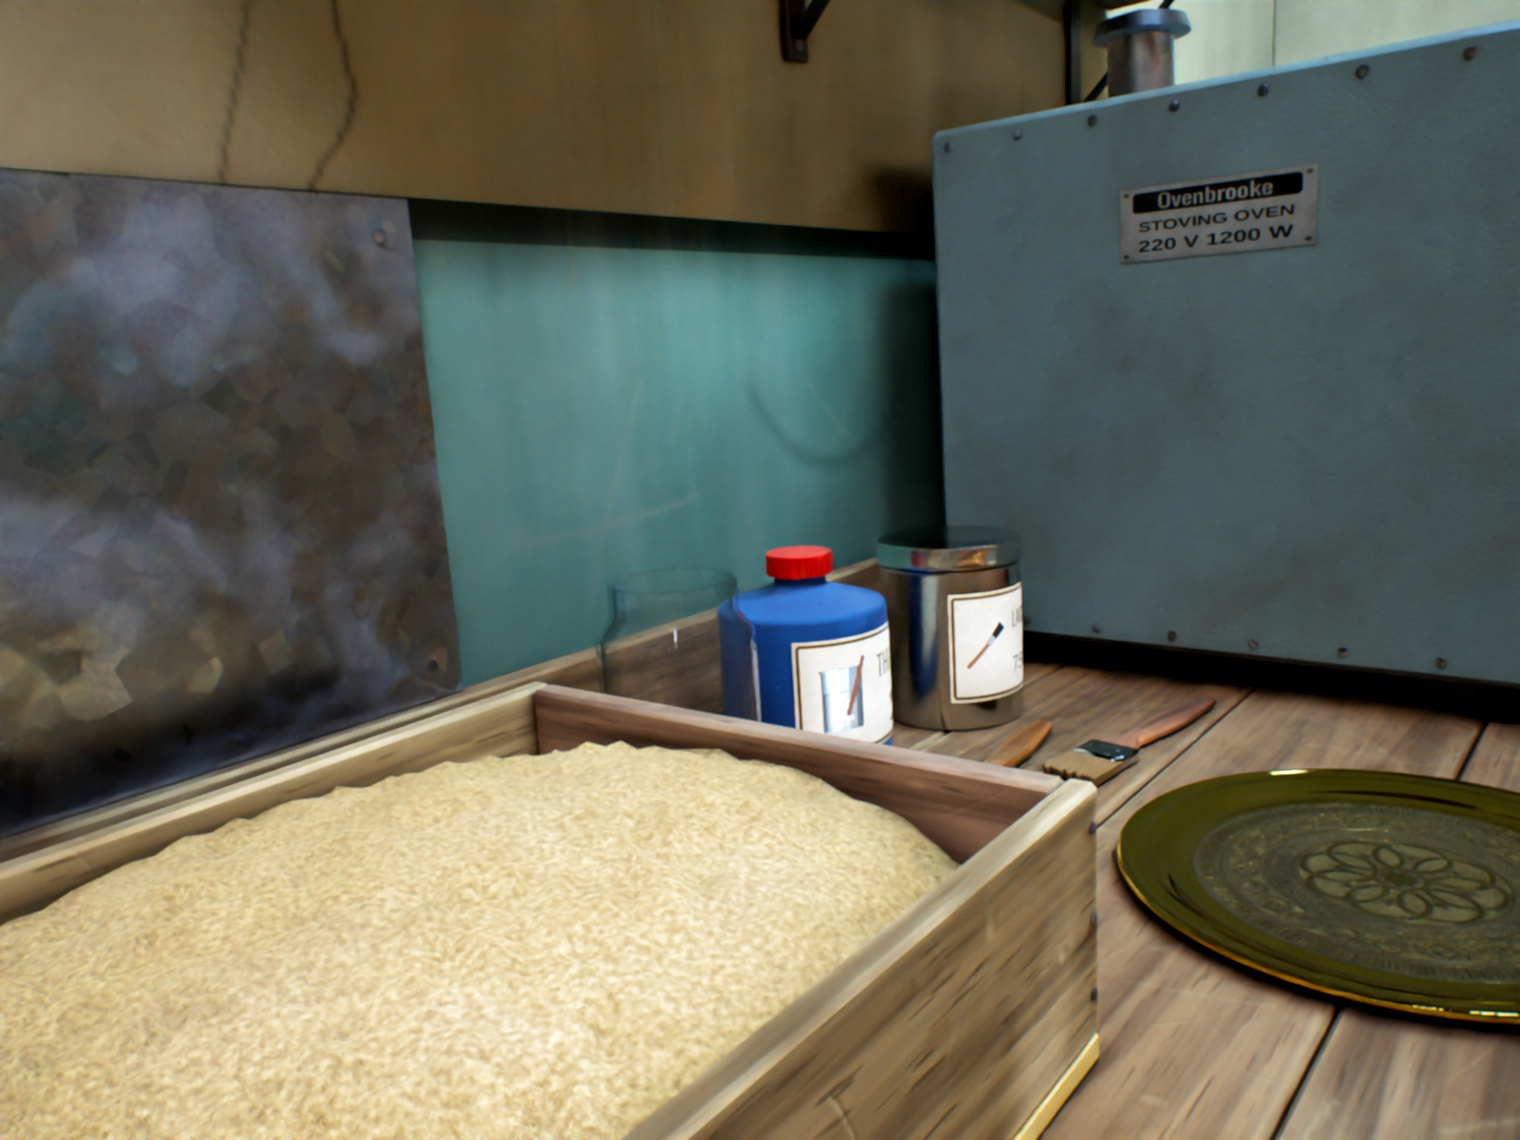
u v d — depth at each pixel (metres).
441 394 0.646
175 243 0.519
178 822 0.444
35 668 0.487
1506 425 0.705
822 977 0.298
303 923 0.328
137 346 0.509
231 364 0.543
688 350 0.801
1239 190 0.773
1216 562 0.829
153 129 0.518
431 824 0.403
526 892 0.343
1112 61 0.968
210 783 0.539
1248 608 0.821
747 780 0.451
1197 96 0.779
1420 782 0.652
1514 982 0.464
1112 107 0.815
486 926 0.320
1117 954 0.509
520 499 0.694
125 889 0.379
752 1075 0.261
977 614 0.796
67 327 0.487
